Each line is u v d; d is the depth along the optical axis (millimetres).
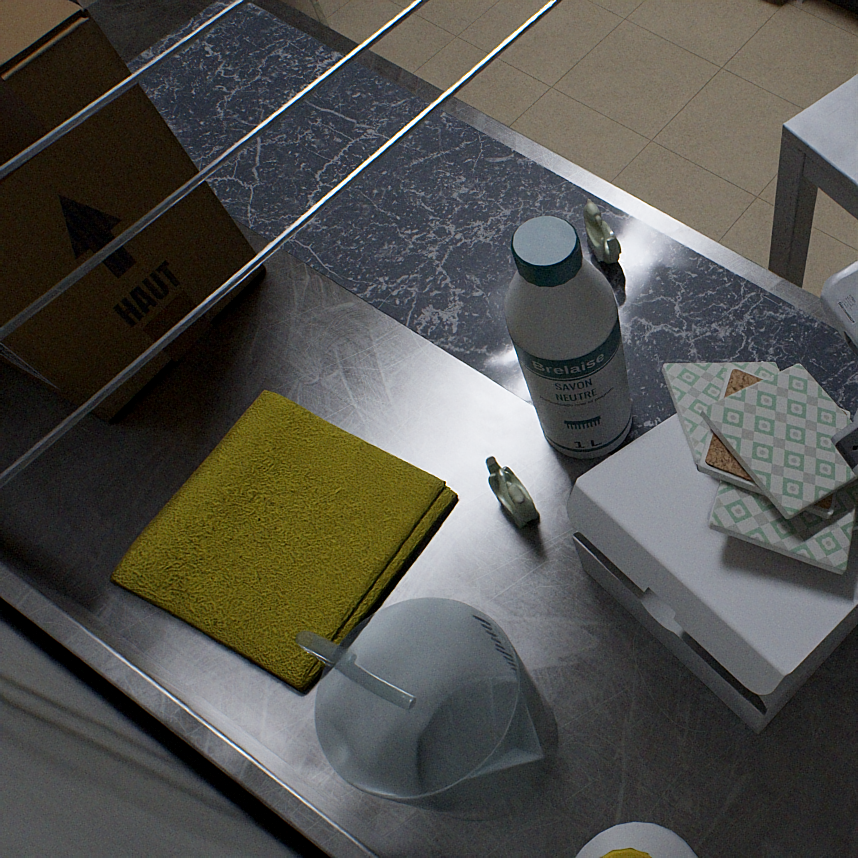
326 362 852
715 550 638
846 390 862
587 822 690
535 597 763
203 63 1006
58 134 271
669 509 650
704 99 2252
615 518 635
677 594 624
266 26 1035
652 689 735
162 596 738
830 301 575
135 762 567
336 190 266
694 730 723
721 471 632
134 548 751
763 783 708
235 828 581
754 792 705
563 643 748
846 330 570
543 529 790
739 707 697
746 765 713
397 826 683
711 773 709
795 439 656
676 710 729
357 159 957
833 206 2123
